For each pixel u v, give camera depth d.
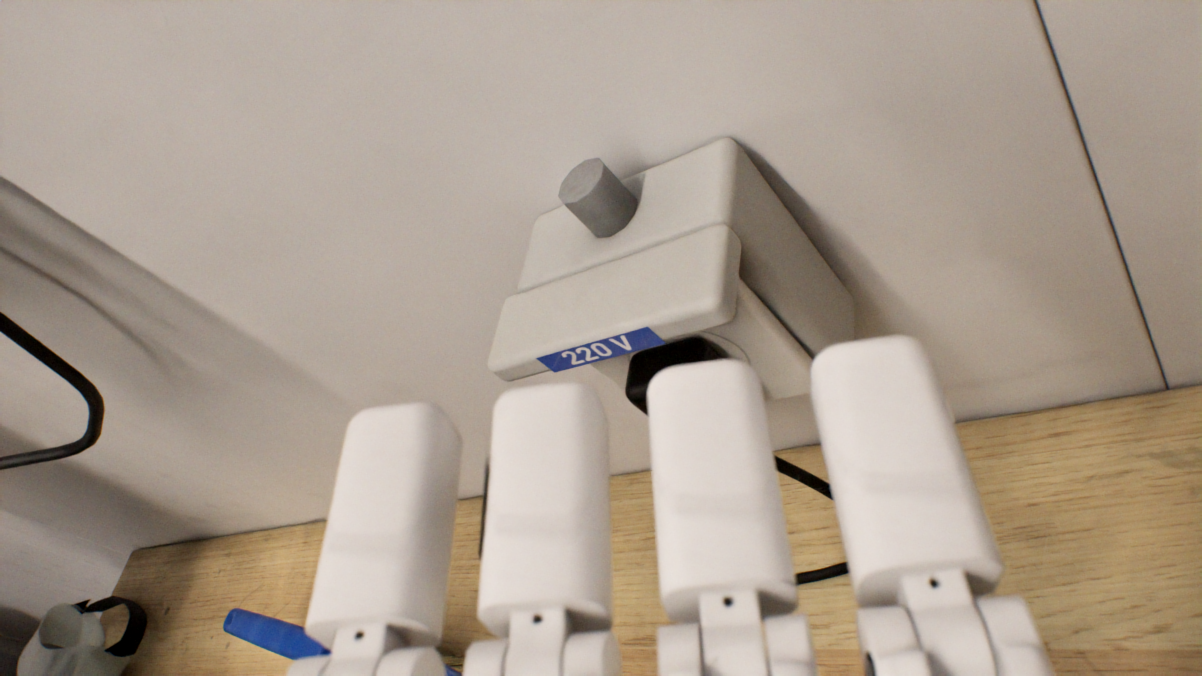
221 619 0.802
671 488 0.088
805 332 0.317
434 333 0.457
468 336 0.454
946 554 0.078
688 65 0.278
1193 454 0.363
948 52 0.258
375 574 0.089
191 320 0.491
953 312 0.367
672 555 0.084
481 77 0.297
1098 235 0.313
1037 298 0.350
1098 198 0.299
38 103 0.349
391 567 0.089
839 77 0.272
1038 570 0.377
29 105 0.351
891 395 0.089
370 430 0.102
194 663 0.790
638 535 0.534
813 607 0.435
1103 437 0.390
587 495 0.091
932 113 0.278
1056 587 0.369
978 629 0.074
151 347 0.531
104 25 0.306
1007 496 0.403
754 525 0.083
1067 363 0.385
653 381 0.099
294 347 0.499
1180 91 0.256
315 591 0.090
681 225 0.284
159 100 0.335
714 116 0.295
